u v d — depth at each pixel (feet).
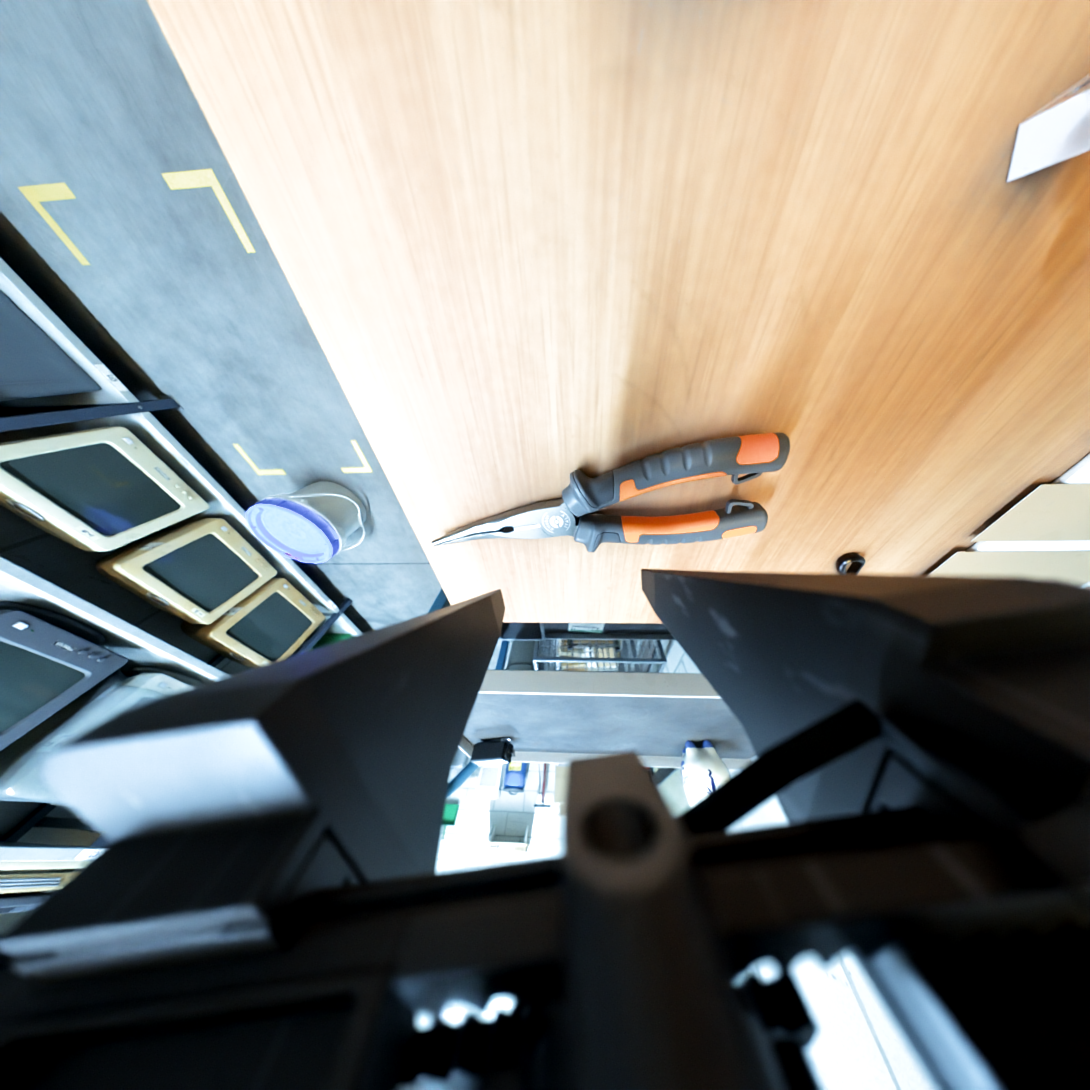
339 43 0.259
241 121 0.289
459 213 0.325
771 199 0.310
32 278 2.473
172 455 3.165
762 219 0.320
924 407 0.442
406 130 0.289
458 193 0.315
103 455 2.683
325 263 0.357
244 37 0.258
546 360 0.418
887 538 0.617
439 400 0.461
